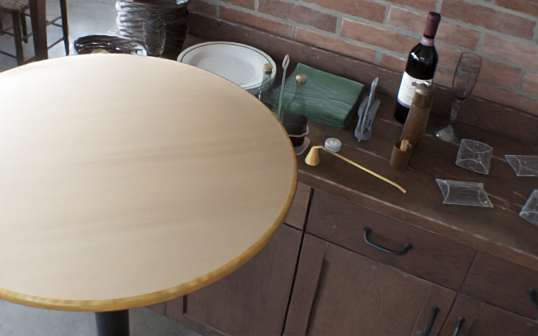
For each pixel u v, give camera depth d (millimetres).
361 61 1653
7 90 1172
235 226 910
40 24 3037
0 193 923
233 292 1716
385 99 1650
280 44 1742
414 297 1411
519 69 1474
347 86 1619
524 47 1444
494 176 1392
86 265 819
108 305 770
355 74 1672
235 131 1119
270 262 1586
